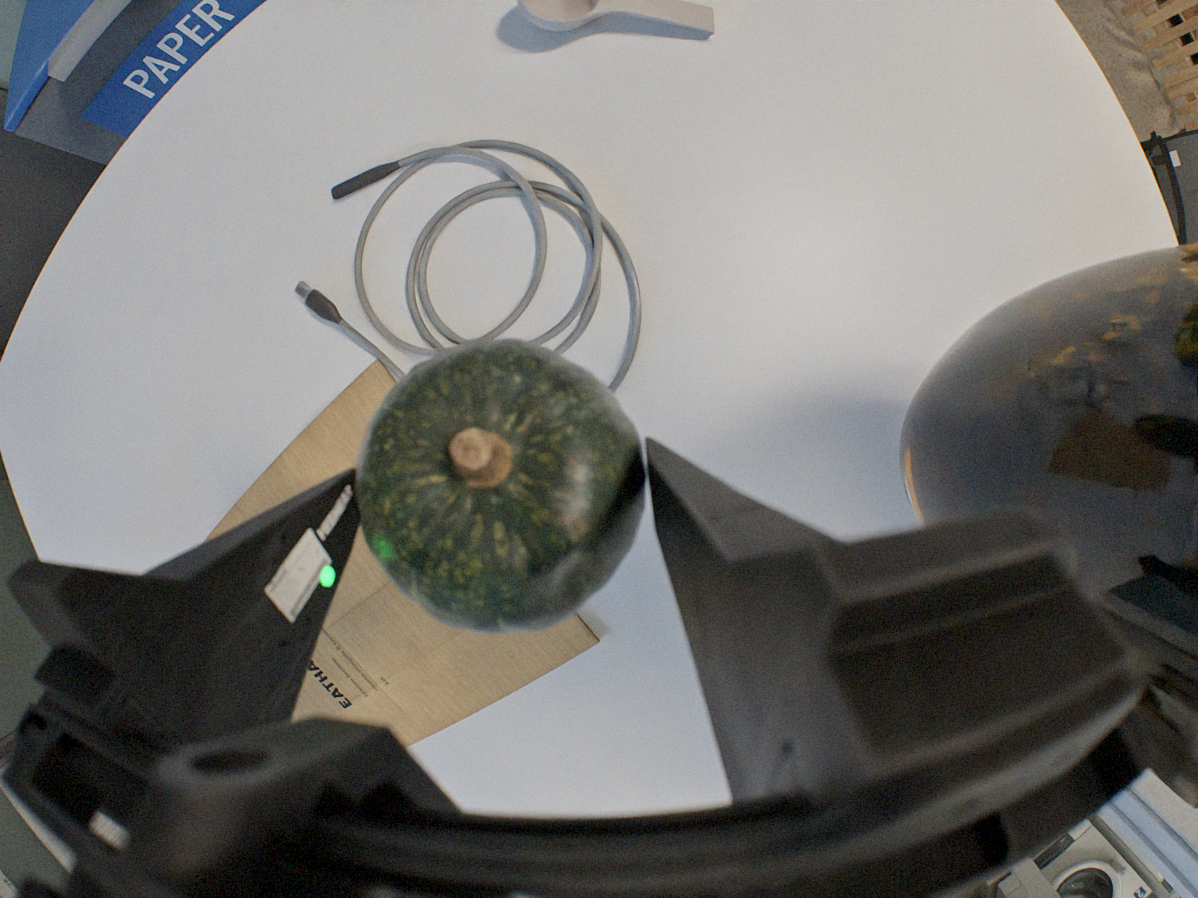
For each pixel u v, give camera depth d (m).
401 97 0.226
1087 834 0.936
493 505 0.092
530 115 0.228
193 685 0.058
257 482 0.261
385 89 0.225
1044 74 0.196
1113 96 0.186
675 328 0.245
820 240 0.234
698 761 0.287
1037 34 0.187
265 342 0.251
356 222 0.239
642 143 0.229
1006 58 0.198
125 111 0.282
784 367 0.246
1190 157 0.392
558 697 0.280
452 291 0.245
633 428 0.107
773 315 0.242
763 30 0.213
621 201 0.235
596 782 0.292
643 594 0.267
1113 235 0.215
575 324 0.246
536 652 0.271
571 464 0.093
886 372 0.244
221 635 0.066
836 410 0.248
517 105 0.227
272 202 0.237
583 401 0.099
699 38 0.216
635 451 0.104
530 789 0.295
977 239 0.228
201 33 0.273
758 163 0.229
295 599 0.086
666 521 0.087
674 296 0.242
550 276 0.242
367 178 0.228
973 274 0.232
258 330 0.250
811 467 0.254
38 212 0.523
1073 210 0.216
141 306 0.248
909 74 0.211
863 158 0.224
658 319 0.244
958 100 0.211
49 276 0.244
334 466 0.257
